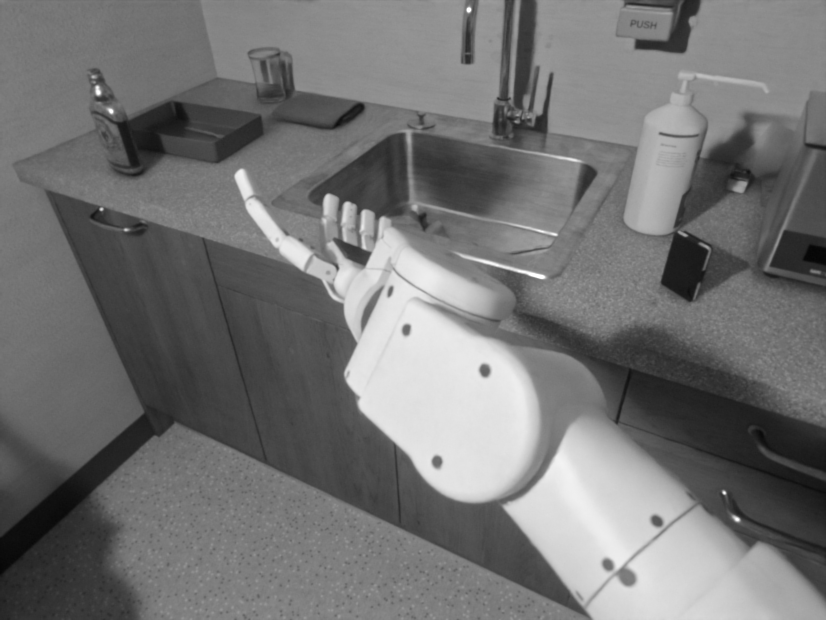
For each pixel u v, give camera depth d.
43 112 1.290
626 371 0.845
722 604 0.234
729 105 1.120
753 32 1.040
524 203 1.293
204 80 1.649
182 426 1.866
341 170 1.198
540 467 0.289
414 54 1.364
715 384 0.741
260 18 1.508
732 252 0.924
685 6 1.066
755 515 0.880
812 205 0.778
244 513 1.625
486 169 1.296
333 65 1.483
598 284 0.869
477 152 1.285
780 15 1.009
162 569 1.506
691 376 0.751
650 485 0.275
